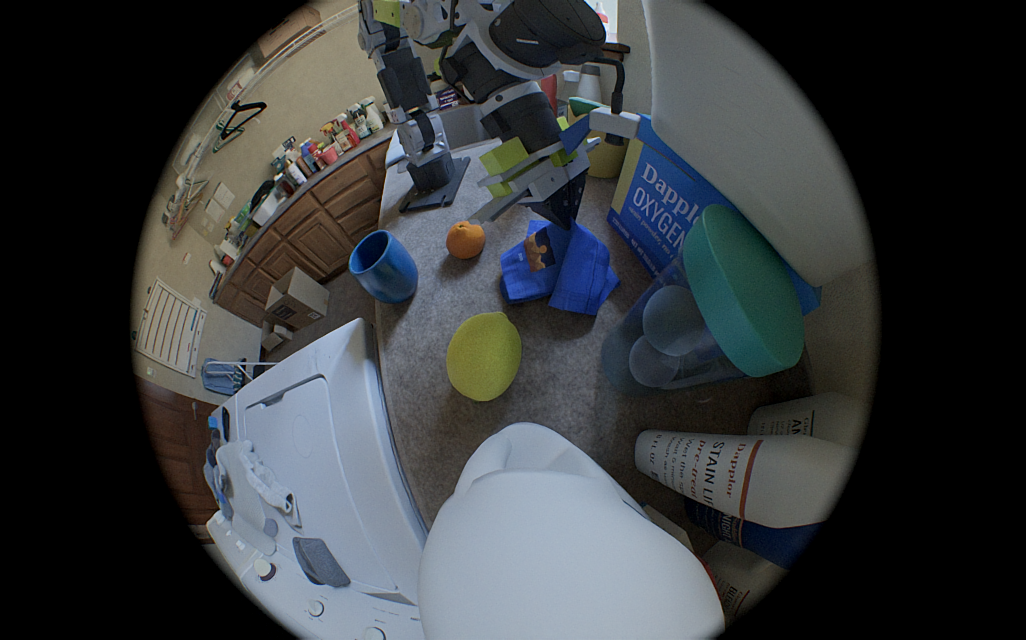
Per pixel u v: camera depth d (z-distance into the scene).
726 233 0.065
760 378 0.182
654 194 0.194
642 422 0.204
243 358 0.904
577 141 0.126
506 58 0.063
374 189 1.072
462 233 0.271
